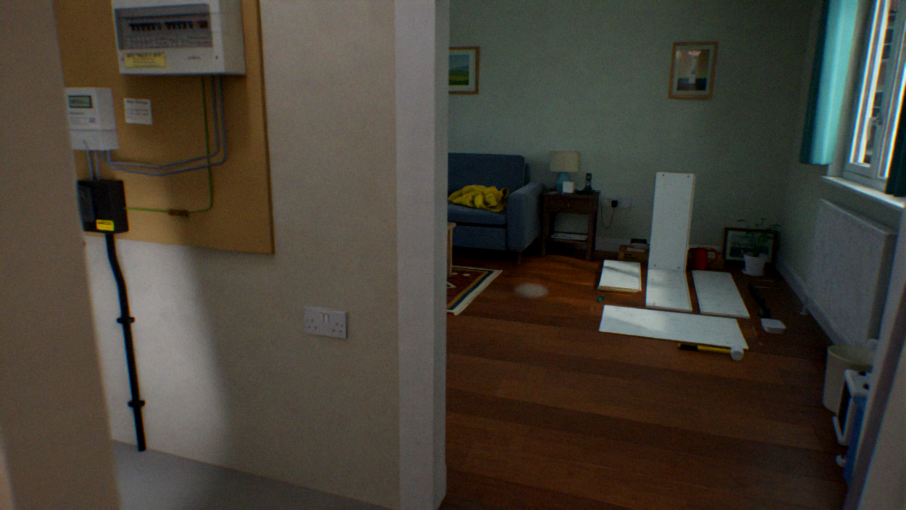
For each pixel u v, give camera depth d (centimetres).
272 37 163.9
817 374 284.8
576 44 504.5
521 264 483.0
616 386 270.2
